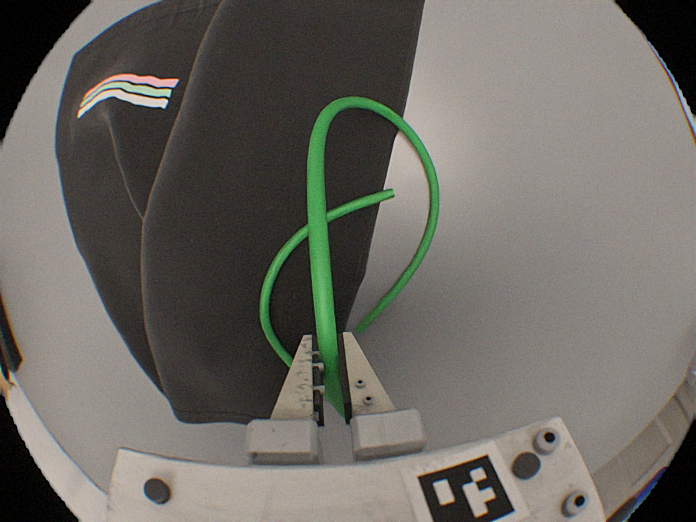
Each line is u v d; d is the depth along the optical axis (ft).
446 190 0.634
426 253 0.676
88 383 0.860
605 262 0.667
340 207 0.614
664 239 0.634
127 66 0.500
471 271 0.685
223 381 0.692
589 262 0.669
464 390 0.785
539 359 0.756
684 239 0.625
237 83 0.502
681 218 0.605
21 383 1.010
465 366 0.761
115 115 0.477
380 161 0.606
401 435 0.212
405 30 0.517
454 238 0.664
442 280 0.693
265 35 0.479
